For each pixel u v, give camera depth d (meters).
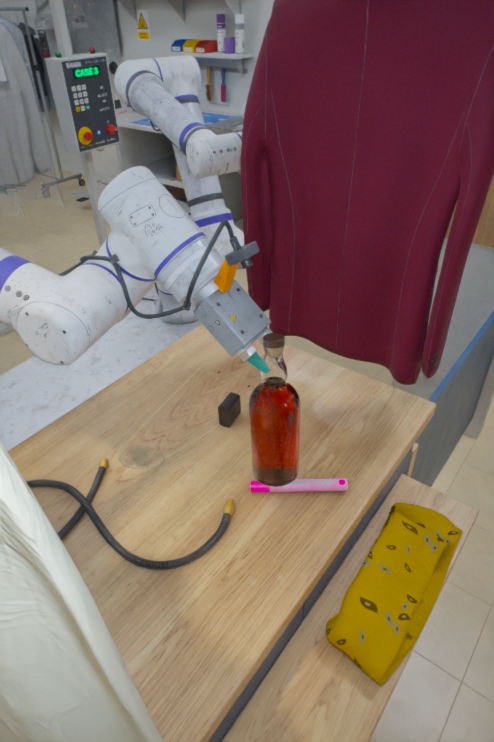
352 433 1.144
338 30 0.851
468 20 0.741
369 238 0.995
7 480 0.218
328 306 1.142
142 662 0.764
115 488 1.032
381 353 1.146
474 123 0.777
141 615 0.822
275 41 0.926
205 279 0.740
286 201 1.078
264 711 0.903
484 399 2.273
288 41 0.913
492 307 2.047
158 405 1.235
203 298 0.757
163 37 4.201
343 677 0.945
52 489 1.034
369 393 1.255
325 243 1.063
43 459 1.101
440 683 1.569
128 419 1.197
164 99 1.532
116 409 1.227
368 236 0.994
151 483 1.041
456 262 0.878
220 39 3.790
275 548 0.915
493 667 1.603
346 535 0.947
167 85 1.723
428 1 0.757
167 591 0.854
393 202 0.936
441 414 1.605
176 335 1.823
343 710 0.902
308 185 1.030
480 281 2.025
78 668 0.342
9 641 0.297
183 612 0.824
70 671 0.339
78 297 0.707
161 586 0.861
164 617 0.818
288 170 1.040
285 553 0.906
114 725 0.403
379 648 0.930
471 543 1.958
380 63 0.839
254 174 1.059
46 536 0.241
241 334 0.747
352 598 0.980
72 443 1.138
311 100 0.940
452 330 2.203
